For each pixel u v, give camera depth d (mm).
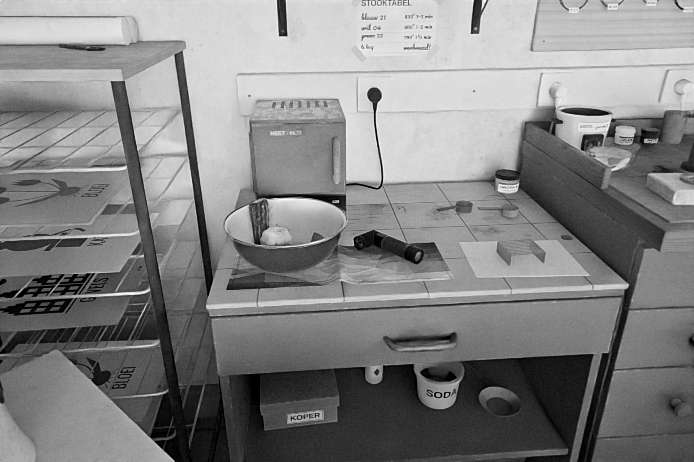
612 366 1038
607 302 965
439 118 1399
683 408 1054
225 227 981
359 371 1389
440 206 1286
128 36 1129
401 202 1312
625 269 978
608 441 1114
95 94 1298
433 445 1165
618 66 1361
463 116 1402
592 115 1326
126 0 1220
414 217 1225
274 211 1110
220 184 1421
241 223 1059
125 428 679
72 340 1425
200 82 1307
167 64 1284
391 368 1400
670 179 1001
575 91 1361
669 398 1078
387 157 1431
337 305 917
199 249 1495
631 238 956
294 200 1113
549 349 999
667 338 1012
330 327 935
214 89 1317
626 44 1347
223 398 1004
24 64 837
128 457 637
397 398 1298
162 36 1257
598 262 1020
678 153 1270
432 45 1319
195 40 1267
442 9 1287
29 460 625
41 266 1054
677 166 1179
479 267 1001
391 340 958
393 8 1275
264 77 1277
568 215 1180
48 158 1352
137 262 1319
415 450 1153
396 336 956
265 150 1077
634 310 980
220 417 1558
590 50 1347
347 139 1400
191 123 1298
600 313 974
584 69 1339
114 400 1214
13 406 718
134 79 1291
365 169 1439
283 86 1290
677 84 1355
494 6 1295
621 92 1373
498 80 1331
